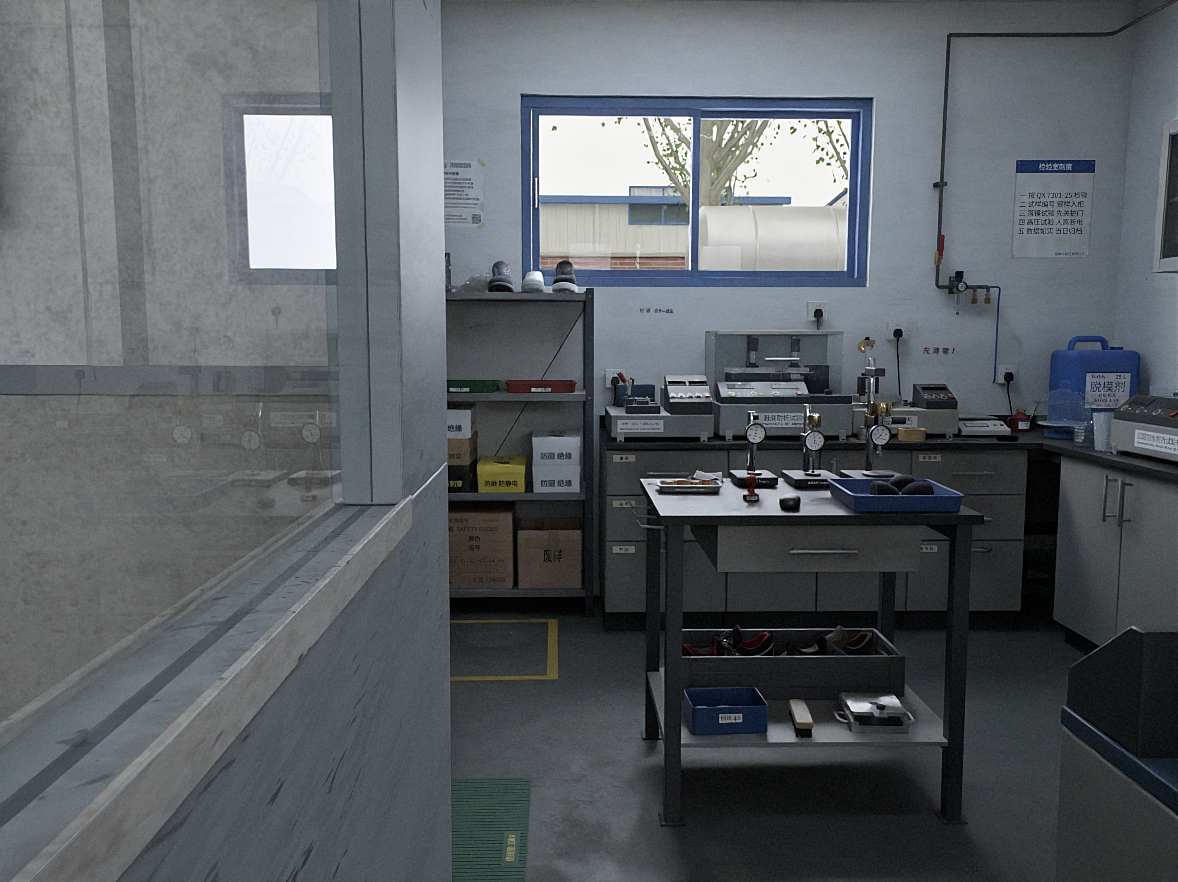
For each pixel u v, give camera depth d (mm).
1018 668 3798
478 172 4561
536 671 3731
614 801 2710
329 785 405
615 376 4639
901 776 2874
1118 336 4710
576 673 3710
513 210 4586
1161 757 1354
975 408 4761
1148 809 1321
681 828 2566
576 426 4704
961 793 2605
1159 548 3399
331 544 476
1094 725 1458
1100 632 3762
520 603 4656
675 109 4610
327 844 403
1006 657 3924
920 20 4559
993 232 4674
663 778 2849
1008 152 4636
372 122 557
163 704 274
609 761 2958
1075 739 1500
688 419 4104
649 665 3098
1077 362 4419
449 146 4546
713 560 2597
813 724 2602
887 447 4101
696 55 4541
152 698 278
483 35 4499
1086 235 4687
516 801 2700
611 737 3131
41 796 221
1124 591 3605
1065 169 4650
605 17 4509
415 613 621
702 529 2792
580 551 4435
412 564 609
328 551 461
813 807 2683
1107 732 1423
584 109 4596
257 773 313
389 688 535
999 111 4615
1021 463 4163
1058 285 4711
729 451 4116
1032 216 4668
